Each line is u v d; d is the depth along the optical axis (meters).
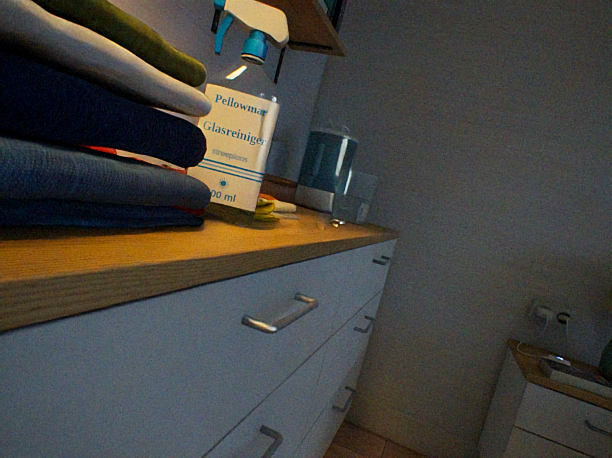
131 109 0.343
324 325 0.824
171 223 0.398
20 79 0.253
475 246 1.621
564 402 1.165
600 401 1.133
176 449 0.380
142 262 0.259
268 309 0.504
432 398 1.678
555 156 1.527
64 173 0.254
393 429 1.718
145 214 0.382
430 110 1.674
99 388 0.261
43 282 0.195
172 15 0.918
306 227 0.771
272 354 0.566
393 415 1.717
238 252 0.376
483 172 1.609
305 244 0.551
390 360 1.734
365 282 1.173
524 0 1.558
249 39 0.514
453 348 1.650
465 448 1.624
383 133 1.738
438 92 1.664
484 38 1.605
